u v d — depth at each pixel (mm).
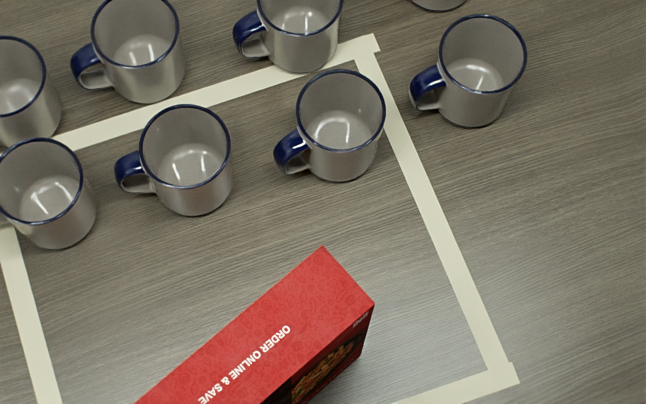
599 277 1082
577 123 1133
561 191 1109
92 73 1109
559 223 1099
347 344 923
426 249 1088
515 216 1100
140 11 1099
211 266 1079
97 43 1060
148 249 1083
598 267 1085
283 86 1140
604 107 1139
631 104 1140
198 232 1090
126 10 1092
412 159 1117
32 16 1160
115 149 1115
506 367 1052
